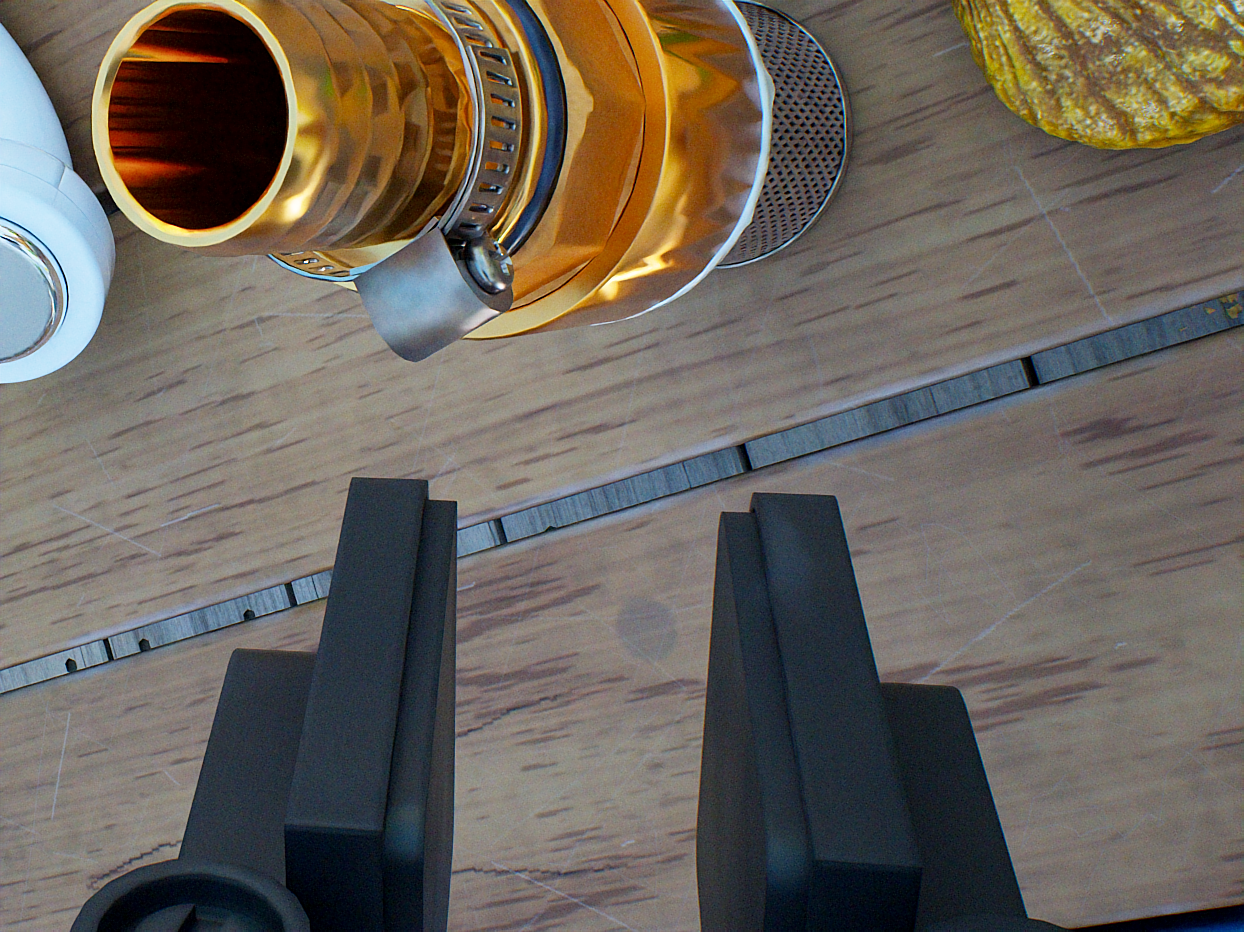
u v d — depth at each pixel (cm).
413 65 19.4
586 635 30.4
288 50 17.9
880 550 27.8
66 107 35.4
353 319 32.4
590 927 30.8
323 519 33.0
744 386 28.7
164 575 35.0
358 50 18.8
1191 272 25.3
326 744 11.2
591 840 30.7
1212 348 25.2
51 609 36.5
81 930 10.3
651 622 29.8
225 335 33.8
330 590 12.6
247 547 33.9
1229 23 23.4
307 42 18.1
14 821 37.4
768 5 28.1
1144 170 25.5
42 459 36.3
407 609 12.4
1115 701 26.2
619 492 109.9
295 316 33.0
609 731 30.4
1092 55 24.2
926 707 12.6
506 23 20.3
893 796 10.6
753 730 11.3
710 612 29.3
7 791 37.4
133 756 35.7
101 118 19.1
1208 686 25.6
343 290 32.4
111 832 36.1
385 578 12.7
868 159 27.5
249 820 11.9
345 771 11.0
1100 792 26.4
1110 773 26.3
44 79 35.6
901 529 27.6
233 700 13.0
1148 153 25.5
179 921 10.4
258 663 13.4
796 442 104.1
